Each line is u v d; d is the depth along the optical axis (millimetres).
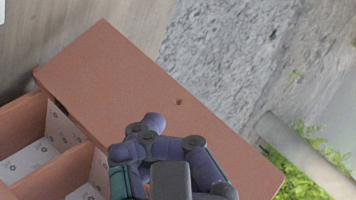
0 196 434
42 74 517
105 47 529
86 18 548
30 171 548
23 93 549
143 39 666
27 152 562
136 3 601
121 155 258
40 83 517
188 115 495
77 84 512
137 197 240
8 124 516
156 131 286
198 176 242
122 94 506
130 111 498
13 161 551
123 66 519
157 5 638
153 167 207
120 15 592
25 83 541
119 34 536
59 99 505
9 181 534
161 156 260
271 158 6332
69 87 510
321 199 6604
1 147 532
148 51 696
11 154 555
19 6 460
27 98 516
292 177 6118
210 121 492
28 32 493
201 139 258
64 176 509
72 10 522
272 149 6133
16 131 534
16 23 472
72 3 515
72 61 523
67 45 554
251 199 459
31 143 571
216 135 486
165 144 258
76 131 528
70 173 514
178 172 204
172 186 198
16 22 471
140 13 621
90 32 537
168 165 207
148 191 474
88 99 504
